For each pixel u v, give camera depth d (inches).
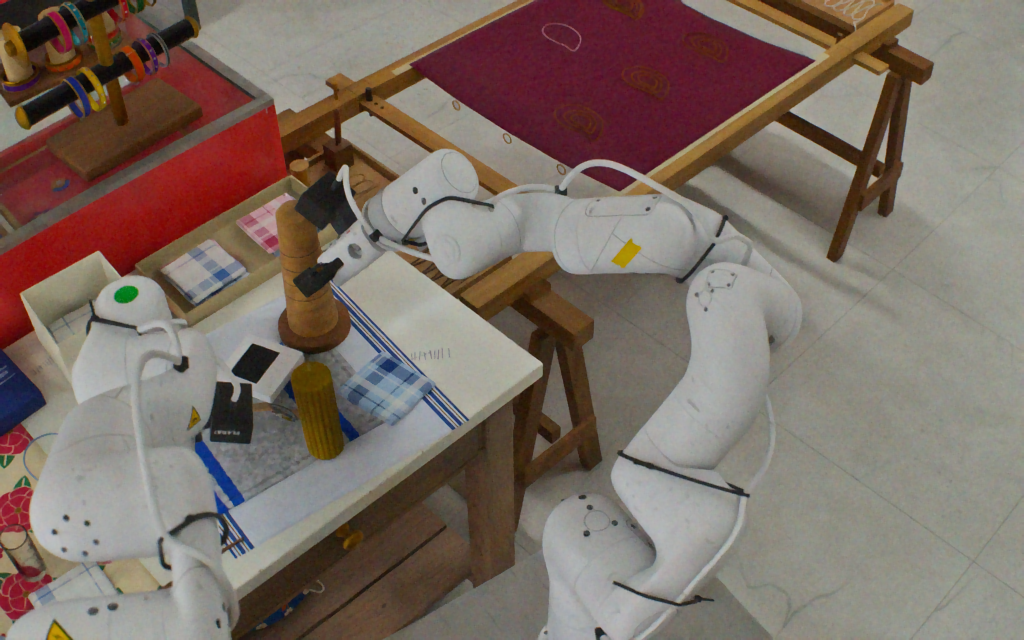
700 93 89.90
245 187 72.21
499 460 67.03
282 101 130.26
